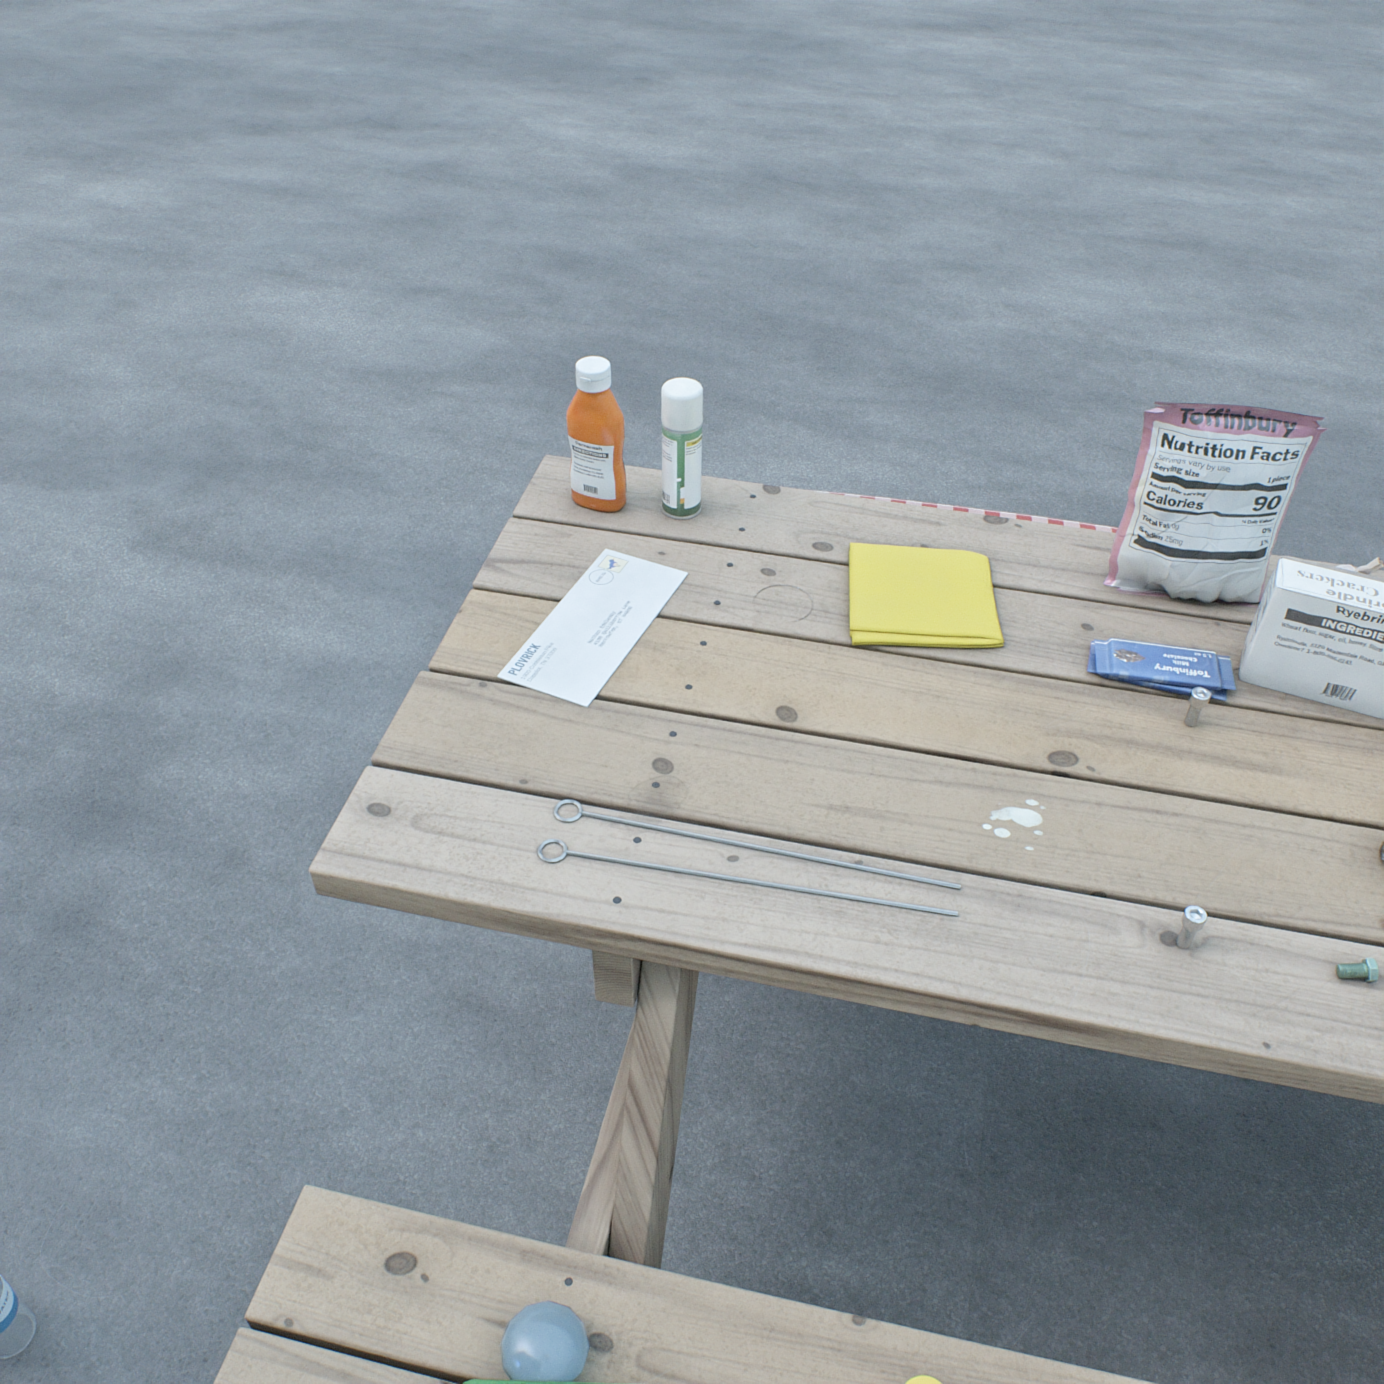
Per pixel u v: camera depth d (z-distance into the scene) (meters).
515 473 2.918
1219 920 1.109
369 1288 1.180
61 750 2.275
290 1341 1.145
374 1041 1.855
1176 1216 1.671
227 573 2.647
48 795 2.197
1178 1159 1.729
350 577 2.639
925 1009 1.073
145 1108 1.774
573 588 1.433
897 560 1.459
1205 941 1.093
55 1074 1.811
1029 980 1.064
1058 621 1.400
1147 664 1.322
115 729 2.314
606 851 1.162
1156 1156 1.732
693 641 1.372
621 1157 1.236
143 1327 1.561
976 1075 1.821
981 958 1.080
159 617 2.543
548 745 1.258
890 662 1.350
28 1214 1.662
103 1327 1.560
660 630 1.385
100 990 1.913
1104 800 1.210
